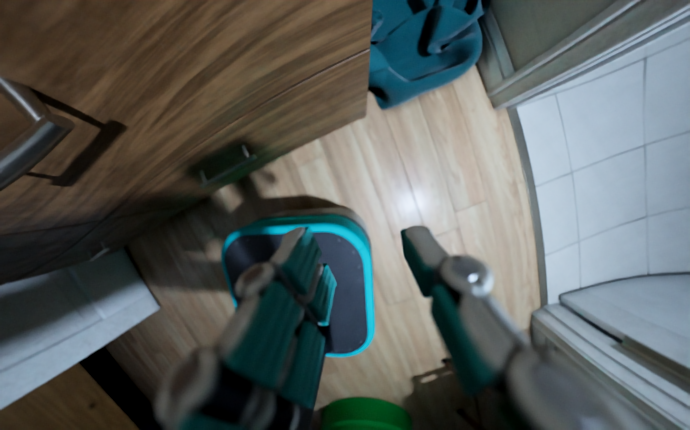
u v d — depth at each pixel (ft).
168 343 3.178
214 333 2.860
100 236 1.284
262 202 2.197
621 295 1.638
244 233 1.350
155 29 0.288
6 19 0.228
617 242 1.749
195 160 0.945
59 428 2.660
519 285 2.029
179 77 0.426
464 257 0.171
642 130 1.483
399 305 2.278
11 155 0.304
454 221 1.968
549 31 0.917
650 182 1.571
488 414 2.588
